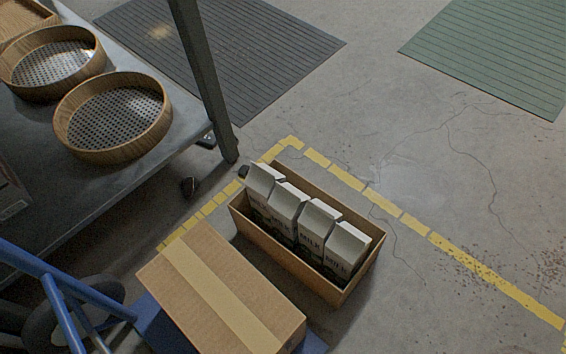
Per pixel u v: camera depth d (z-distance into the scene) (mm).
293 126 1134
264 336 618
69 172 849
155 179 1046
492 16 1388
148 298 851
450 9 1426
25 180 841
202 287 669
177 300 658
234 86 1240
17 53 1058
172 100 965
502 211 944
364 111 1156
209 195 1009
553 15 1378
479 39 1317
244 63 1301
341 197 987
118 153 827
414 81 1220
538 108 1126
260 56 1318
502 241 899
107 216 986
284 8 1485
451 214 945
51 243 750
